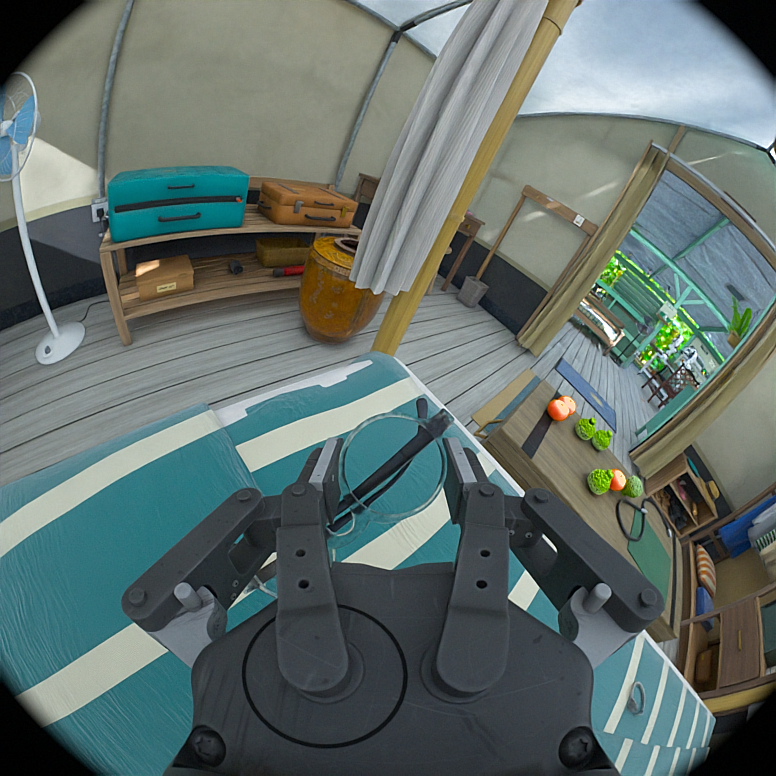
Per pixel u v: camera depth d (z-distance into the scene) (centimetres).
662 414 183.3
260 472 24.2
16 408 35.8
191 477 20.3
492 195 199.9
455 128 22.0
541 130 141.6
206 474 21.3
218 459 22.8
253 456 25.0
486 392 150.4
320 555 5.3
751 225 49.3
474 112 19.9
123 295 78.5
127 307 75.1
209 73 48.2
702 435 122.5
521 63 16.7
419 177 25.4
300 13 41.1
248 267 124.8
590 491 56.8
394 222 31.0
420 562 23.5
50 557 7.5
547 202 164.1
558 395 85.2
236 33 37.4
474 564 5.0
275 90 74.0
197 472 20.9
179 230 69.4
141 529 14.8
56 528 9.3
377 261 34.8
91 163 41.8
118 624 8.4
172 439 21.6
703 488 108.1
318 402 32.8
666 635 29.1
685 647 49.6
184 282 91.4
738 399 93.9
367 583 5.2
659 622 32.0
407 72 96.8
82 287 75.4
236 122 77.5
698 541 122.5
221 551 5.7
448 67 15.7
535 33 12.3
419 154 24.4
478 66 15.3
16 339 45.3
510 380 171.7
